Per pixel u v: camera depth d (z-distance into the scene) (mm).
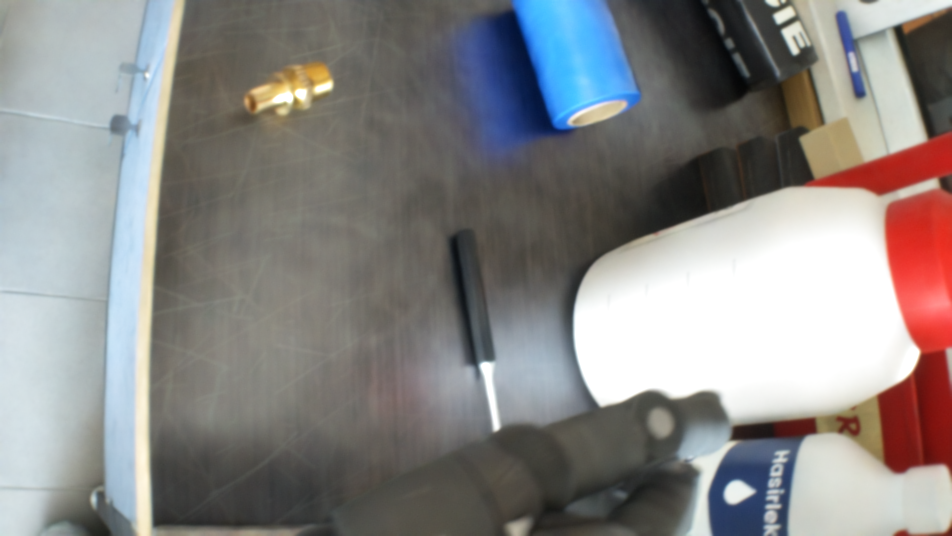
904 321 280
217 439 278
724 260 336
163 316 276
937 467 257
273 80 320
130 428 544
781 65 623
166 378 270
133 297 576
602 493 198
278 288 313
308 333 318
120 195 801
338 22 371
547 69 430
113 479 661
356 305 338
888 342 287
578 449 133
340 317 331
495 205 413
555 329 421
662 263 374
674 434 147
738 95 670
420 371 352
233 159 313
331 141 350
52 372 909
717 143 612
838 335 291
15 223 916
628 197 501
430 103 400
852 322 287
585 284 427
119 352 649
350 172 354
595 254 461
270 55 338
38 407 883
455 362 368
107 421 733
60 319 935
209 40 317
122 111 1067
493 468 120
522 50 465
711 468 341
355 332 334
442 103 406
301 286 321
